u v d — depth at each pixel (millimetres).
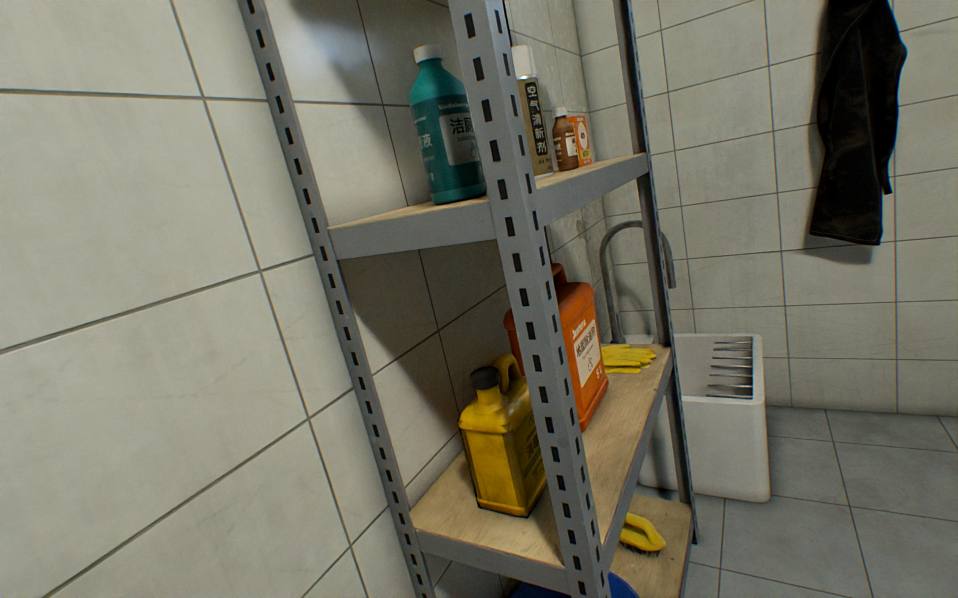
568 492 537
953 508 1180
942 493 1229
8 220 373
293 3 624
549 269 500
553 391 505
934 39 1265
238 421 522
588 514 552
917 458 1361
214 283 509
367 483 680
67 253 403
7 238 372
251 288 546
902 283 1456
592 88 1716
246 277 541
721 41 1490
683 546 1119
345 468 647
